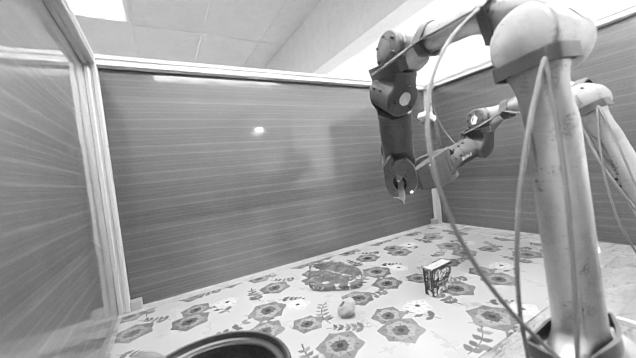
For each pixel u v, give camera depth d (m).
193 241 0.957
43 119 0.455
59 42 0.601
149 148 0.897
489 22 0.330
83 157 0.671
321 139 1.215
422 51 0.423
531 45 0.269
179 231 0.936
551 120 0.276
